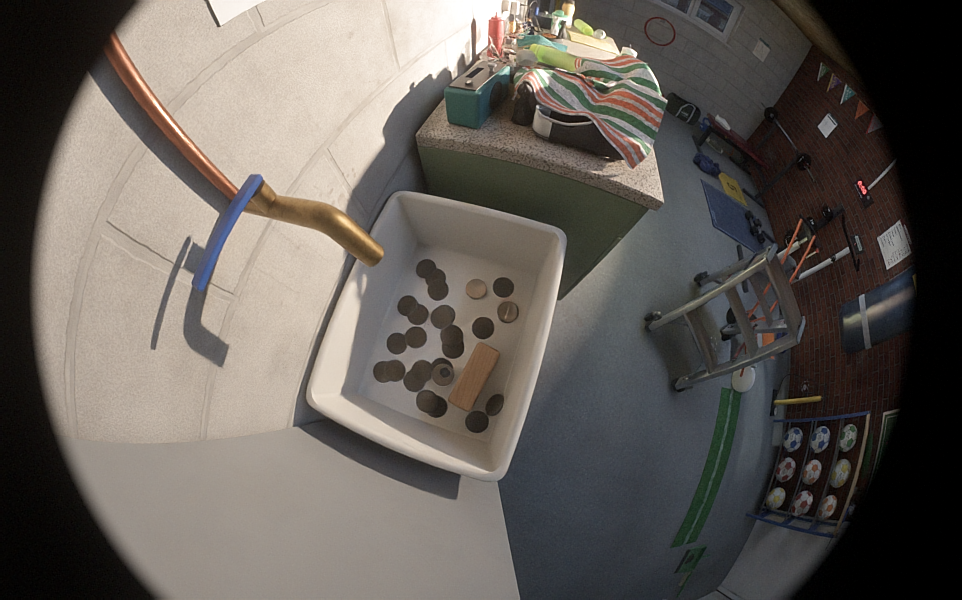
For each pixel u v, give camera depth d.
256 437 0.261
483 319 0.641
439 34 0.428
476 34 0.607
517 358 0.567
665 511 0.850
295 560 0.097
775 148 1.228
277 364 0.331
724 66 1.147
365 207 0.481
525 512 0.950
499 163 0.534
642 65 0.446
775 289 0.528
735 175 1.750
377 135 0.423
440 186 0.678
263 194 0.160
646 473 0.966
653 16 1.168
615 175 0.466
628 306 1.288
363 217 0.486
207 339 0.191
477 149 0.512
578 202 0.563
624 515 0.887
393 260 0.611
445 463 0.355
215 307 0.201
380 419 0.452
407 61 0.387
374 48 0.286
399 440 0.376
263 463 0.214
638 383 1.146
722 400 1.046
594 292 1.320
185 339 0.157
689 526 0.756
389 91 0.390
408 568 0.151
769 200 1.517
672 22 1.098
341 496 0.243
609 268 1.365
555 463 1.037
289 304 0.341
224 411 0.216
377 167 0.469
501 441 0.395
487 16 0.605
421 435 0.448
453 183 0.650
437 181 0.660
